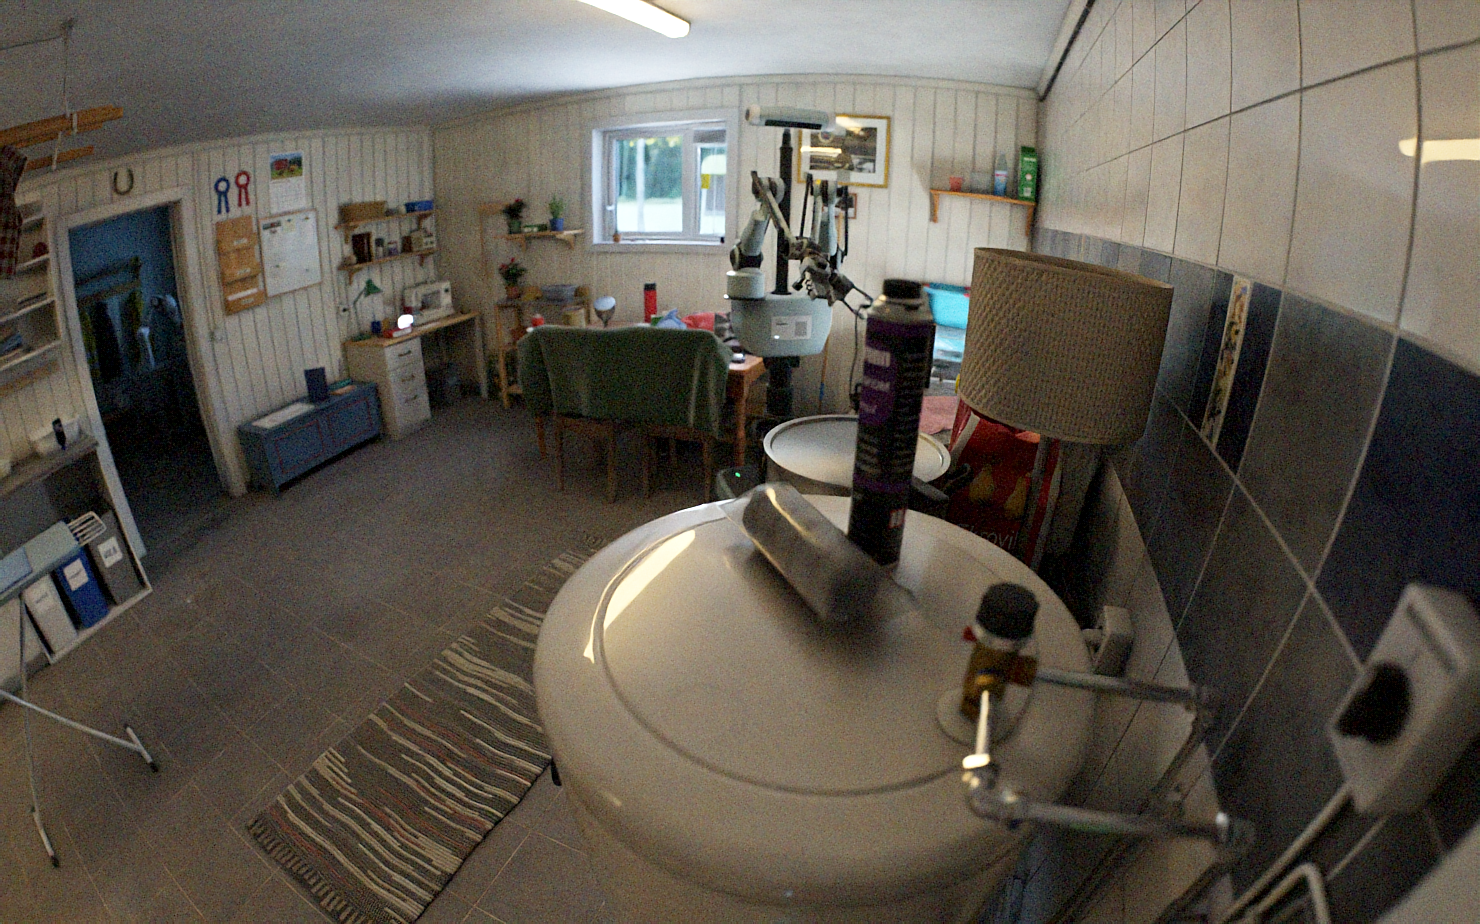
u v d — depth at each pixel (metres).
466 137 3.961
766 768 0.448
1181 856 0.414
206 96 1.537
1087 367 0.661
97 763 1.250
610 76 3.081
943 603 0.641
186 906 0.971
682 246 3.844
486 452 3.856
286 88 1.890
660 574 0.677
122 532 2.079
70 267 1.667
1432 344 0.207
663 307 4.099
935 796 0.424
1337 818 0.227
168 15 0.746
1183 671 0.548
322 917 1.120
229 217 2.634
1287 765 0.306
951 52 2.271
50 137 0.590
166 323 4.175
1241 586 0.457
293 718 1.737
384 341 3.734
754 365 3.126
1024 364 0.700
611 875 0.521
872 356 0.593
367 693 1.914
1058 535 1.152
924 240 3.355
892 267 3.492
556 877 1.398
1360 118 0.243
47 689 1.427
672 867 0.412
